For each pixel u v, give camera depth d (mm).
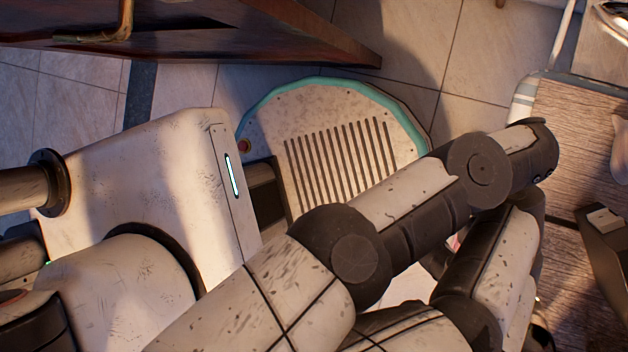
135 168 429
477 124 1227
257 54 1228
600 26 379
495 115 1205
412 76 1278
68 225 485
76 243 484
